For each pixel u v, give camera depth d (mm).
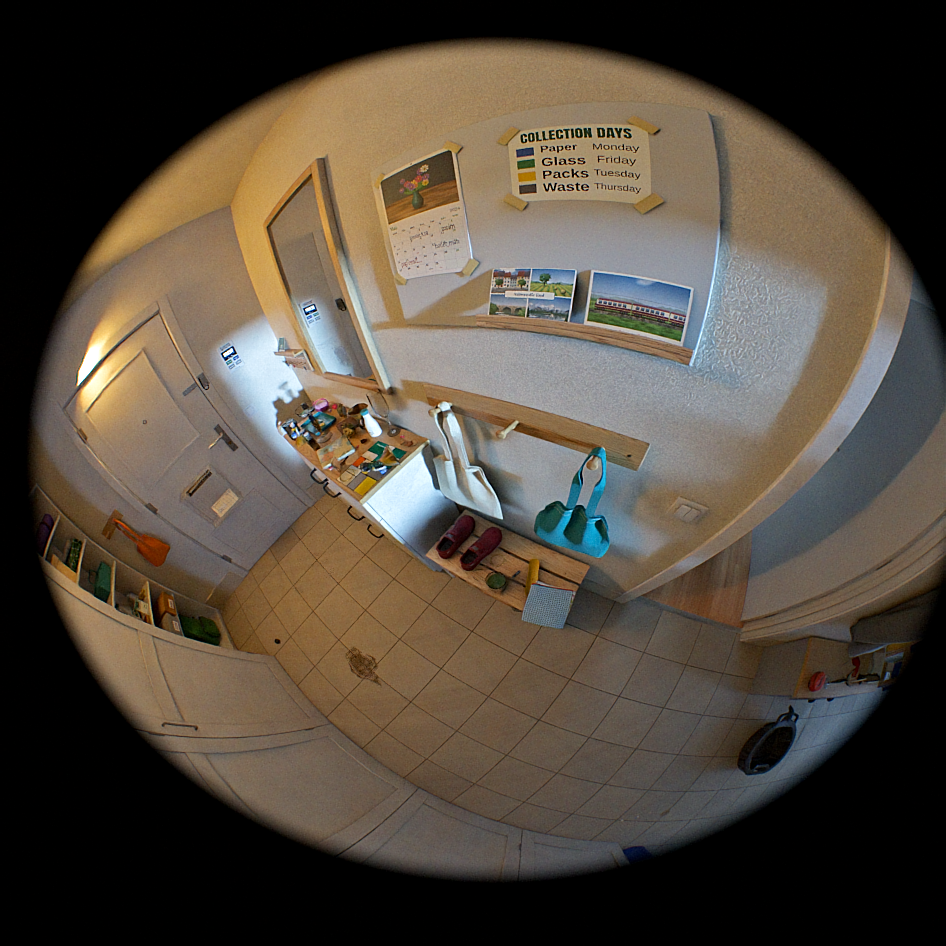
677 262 215
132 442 512
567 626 1188
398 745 667
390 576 1481
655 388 391
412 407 882
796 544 787
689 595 1169
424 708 872
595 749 606
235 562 1333
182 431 839
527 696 916
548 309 356
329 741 530
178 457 844
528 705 875
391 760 574
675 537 628
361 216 357
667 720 638
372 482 824
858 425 452
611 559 926
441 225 322
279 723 434
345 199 318
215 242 464
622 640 1074
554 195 214
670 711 677
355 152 188
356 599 1361
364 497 786
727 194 95
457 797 390
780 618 641
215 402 992
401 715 827
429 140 160
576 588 960
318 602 1329
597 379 446
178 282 423
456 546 1128
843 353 124
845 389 146
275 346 1218
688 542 609
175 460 826
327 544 1661
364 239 414
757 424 305
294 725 492
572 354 436
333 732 625
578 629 1166
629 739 610
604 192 181
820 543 591
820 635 390
